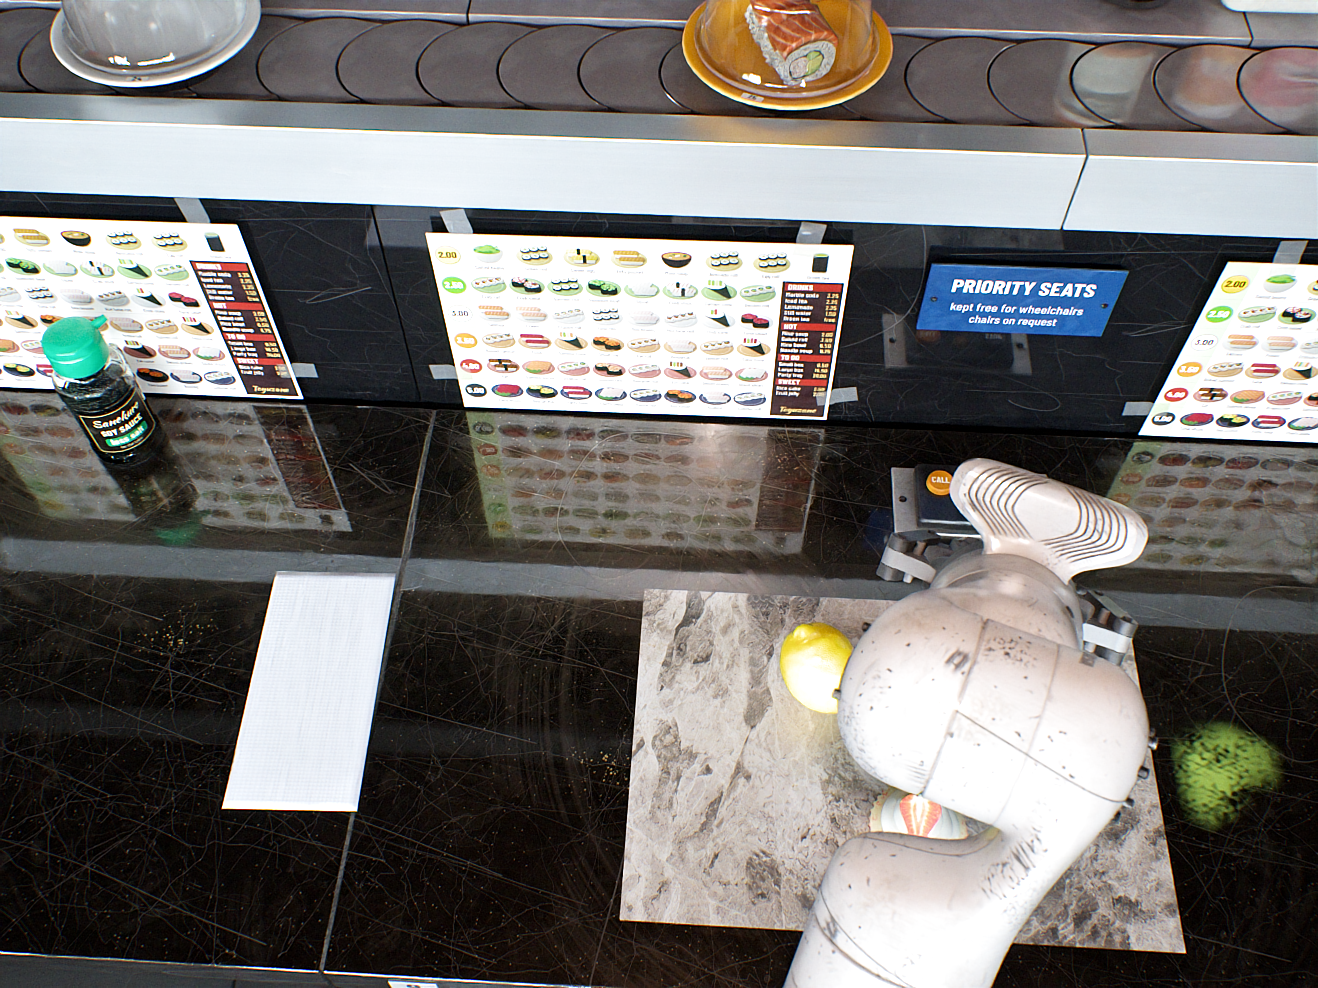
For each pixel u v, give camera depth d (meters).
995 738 0.423
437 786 0.962
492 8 0.975
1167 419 1.122
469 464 1.134
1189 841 0.934
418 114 0.904
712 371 1.104
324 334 1.110
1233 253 0.967
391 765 0.972
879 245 0.982
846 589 1.058
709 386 1.122
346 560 1.077
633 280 1.016
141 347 1.124
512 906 0.910
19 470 1.134
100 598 1.058
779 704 0.997
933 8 0.971
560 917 0.905
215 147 0.915
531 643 1.031
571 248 0.991
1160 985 0.876
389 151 0.908
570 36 0.960
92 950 0.894
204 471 1.132
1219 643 1.027
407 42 0.958
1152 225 0.923
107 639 1.036
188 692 1.008
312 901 0.913
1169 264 0.981
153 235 1.006
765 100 0.870
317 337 1.114
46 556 1.082
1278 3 0.954
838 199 0.920
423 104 0.917
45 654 1.028
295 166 0.925
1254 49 0.955
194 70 0.892
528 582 1.064
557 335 1.077
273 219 0.998
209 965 0.889
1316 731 0.983
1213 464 1.129
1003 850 0.442
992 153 0.878
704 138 0.887
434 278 1.043
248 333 1.099
